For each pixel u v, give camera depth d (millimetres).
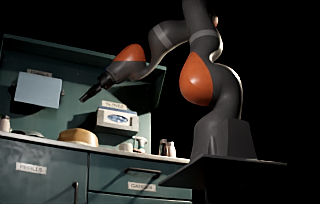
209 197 1221
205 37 1525
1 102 1939
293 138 14877
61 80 1977
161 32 1688
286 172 14122
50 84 1922
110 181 1492
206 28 1555
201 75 1387
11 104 1958
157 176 1580
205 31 1545
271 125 15688
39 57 2161
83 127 2073
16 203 1296
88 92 1706
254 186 16072
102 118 2050
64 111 2071
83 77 2220
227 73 1408
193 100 1416
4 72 2025
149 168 1588
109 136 2111
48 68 2153
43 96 1874
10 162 1360
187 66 1431
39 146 1439
